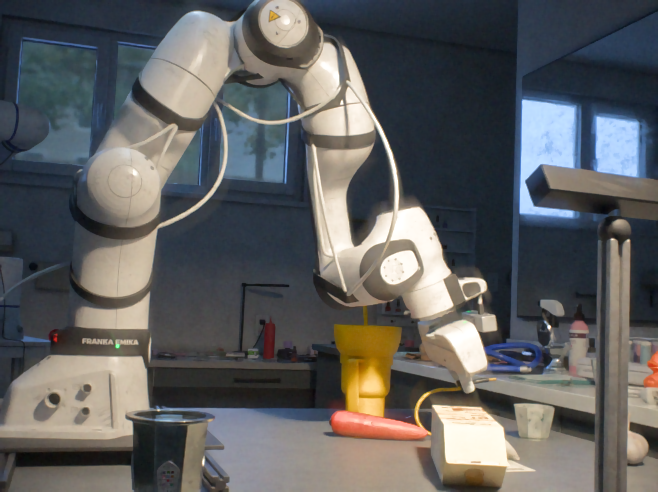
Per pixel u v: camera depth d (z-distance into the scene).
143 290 1.117
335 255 1.247
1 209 3.974
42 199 4.034
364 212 4.546
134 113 1.147
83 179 1.061
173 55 1.155
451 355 1.283
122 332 1.098
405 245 1.251
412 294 1.295
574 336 2.171
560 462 1.170
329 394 3.281
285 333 4.365
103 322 1.094
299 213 4.431
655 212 0.723
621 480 0.685
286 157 4.465
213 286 4.264
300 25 1.157
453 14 4.332
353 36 4.594
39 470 0.966
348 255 1.272
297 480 0.972
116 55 4.233
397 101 4.651
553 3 2.898
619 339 0.698
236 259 4.310
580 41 2.723
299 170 4.494
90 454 1.079
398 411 1.693
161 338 4.166
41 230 4.023
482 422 1.023
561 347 2.015
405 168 4.639
